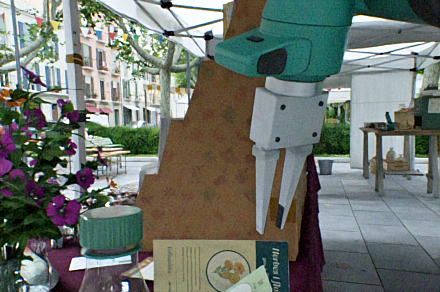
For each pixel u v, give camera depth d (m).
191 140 0.862
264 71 0.375
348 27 0.394
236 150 0.840
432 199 5.182
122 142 11.496
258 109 0.441
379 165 5.446
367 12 0.428
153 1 3.567
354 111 7.827
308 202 1.402
